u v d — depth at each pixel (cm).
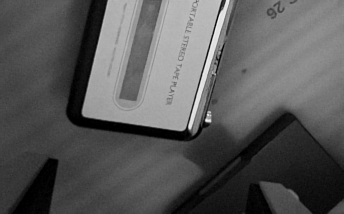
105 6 27.5
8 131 30.6
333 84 34.9
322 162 34.1
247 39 32.7
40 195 8.7
